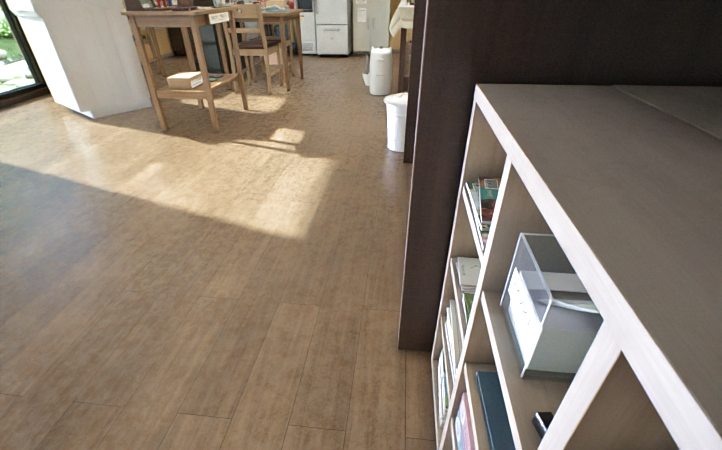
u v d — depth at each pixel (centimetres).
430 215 90.3
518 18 66.4
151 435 95.7
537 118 52.0
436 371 108.2
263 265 154.0
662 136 45.5
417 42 203.1
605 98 60.8
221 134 291.0
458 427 72.0
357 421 98.6
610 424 26.3
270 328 125.6
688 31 64.7
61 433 96.3
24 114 339.7
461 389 71.8
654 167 37.9
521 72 71.1
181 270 151.6
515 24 66.9
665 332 19.9
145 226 179.6
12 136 289.5
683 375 17.7
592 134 46.3
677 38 65.5
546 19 66.0
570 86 68.1
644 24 64.9
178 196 205.2
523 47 68.8
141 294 139.8
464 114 76.4
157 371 111.7
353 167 236.7
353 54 617.9
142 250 163.2
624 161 39.2
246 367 112.7
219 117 328.9
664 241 27.0
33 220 184.7
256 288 142.3
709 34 64.6
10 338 122.5
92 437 95.4
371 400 103.6
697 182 34.9
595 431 27.0
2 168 238.2
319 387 107.0
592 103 58.3
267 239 169.9
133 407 102.2
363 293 139.7
